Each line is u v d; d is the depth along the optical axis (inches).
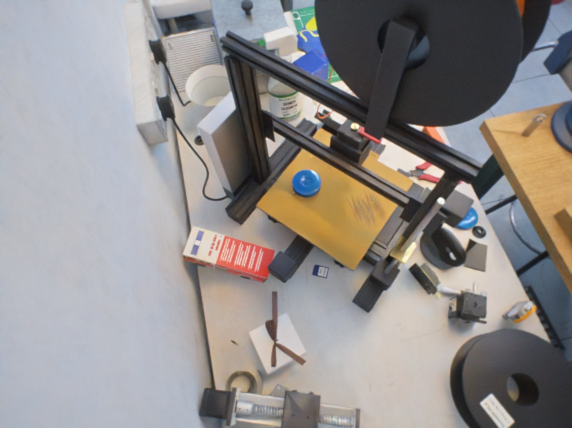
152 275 21.96
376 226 29.33
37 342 10.75
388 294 30.67
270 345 27.23
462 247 29.24
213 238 29.58
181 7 42.33
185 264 30.66
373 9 13.34
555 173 30.35
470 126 72.57
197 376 26.30
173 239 28.75
